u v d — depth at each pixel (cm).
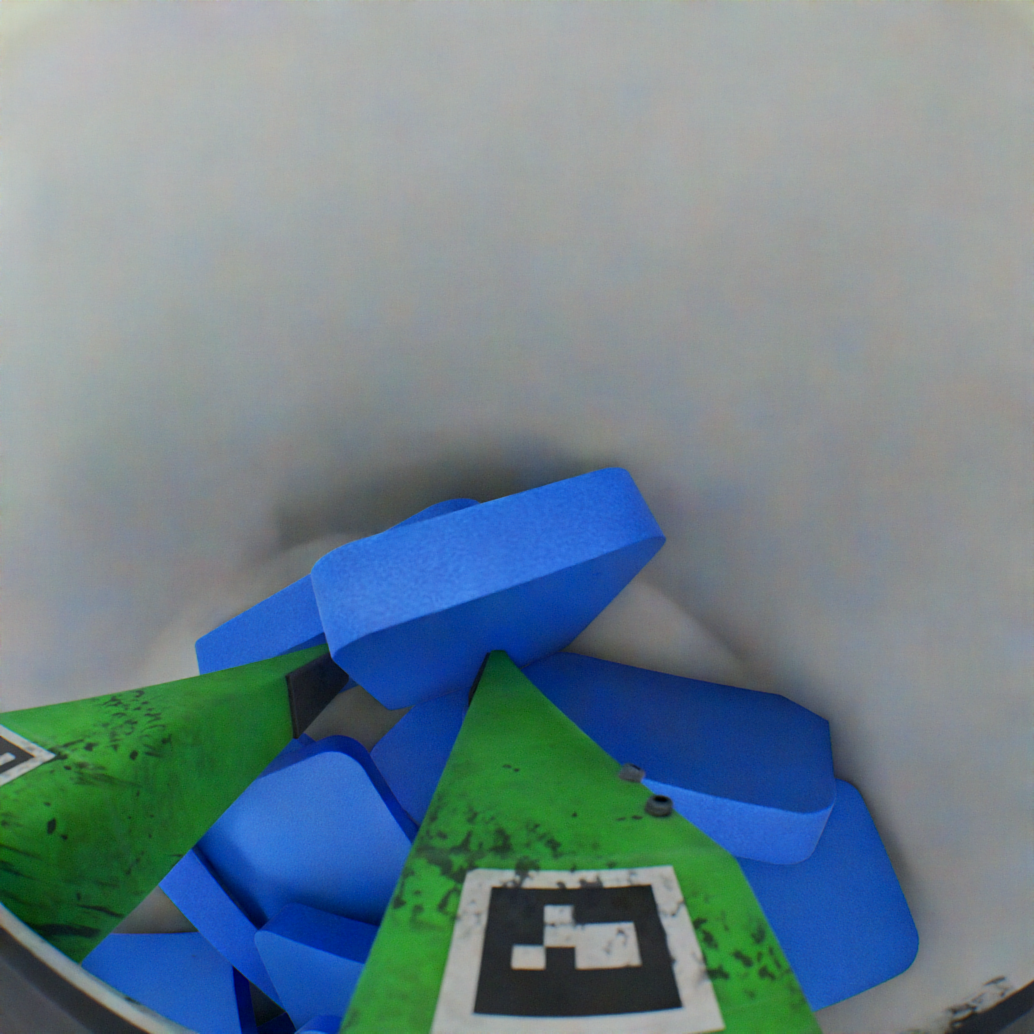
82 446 9.0
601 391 9.9
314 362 9.8
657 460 11.5
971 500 6.1
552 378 10.0
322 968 10.4
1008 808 6.4
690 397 9.0
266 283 7.5
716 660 18.8
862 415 6.9
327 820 14.2
